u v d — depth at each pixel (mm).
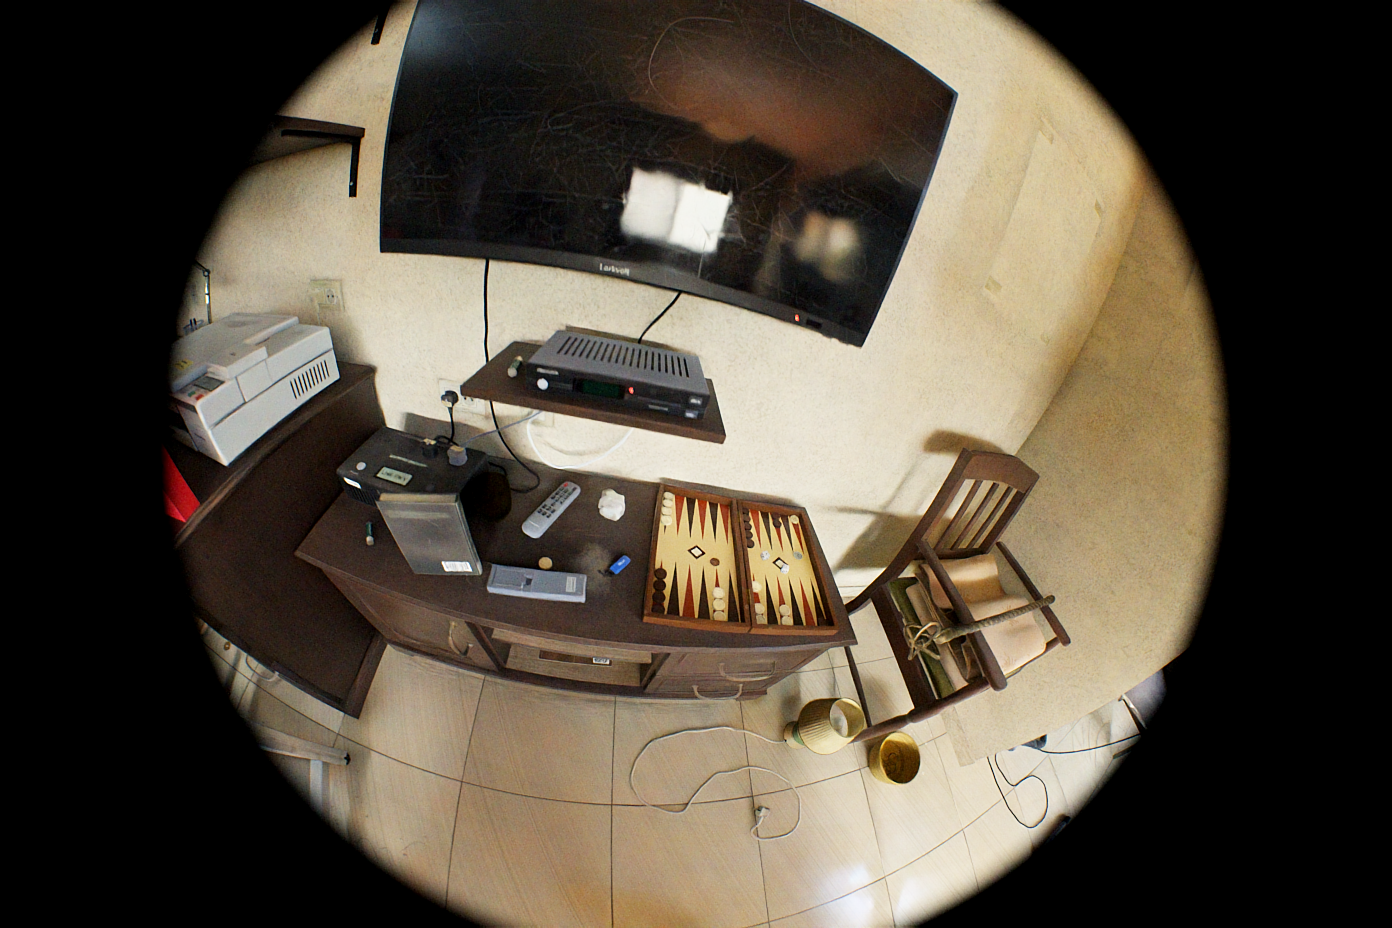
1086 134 277
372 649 575
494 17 148
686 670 634
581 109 245
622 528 691
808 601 642
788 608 610
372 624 551
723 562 680
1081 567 579
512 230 318
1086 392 646
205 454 193
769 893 362
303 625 354
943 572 672
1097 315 587
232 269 311
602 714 743
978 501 1051
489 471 658
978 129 360
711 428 482
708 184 311
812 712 698
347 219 380
